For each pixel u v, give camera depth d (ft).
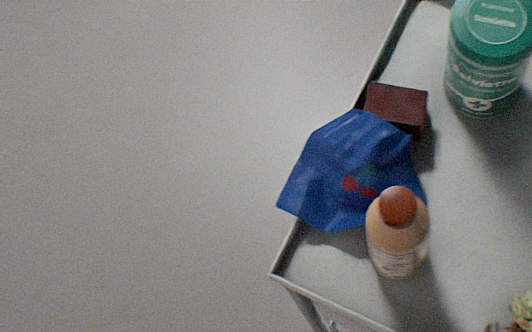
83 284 6.190
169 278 6.105
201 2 6.998
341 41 6.647
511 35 2.871
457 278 3.141
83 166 6.572
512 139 3.321
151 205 6.353
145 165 6.491
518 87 3.188
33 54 7.063
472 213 3.230
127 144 6.587
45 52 7.051
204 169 6.401
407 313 3.120
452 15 2.938
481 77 3.011
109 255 6.248
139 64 6.857
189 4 7.009
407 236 2.697
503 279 3.112
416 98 3.273
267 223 6.154
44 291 6.215
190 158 6.455
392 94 3.296
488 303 3.087
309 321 4.199
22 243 6.396
